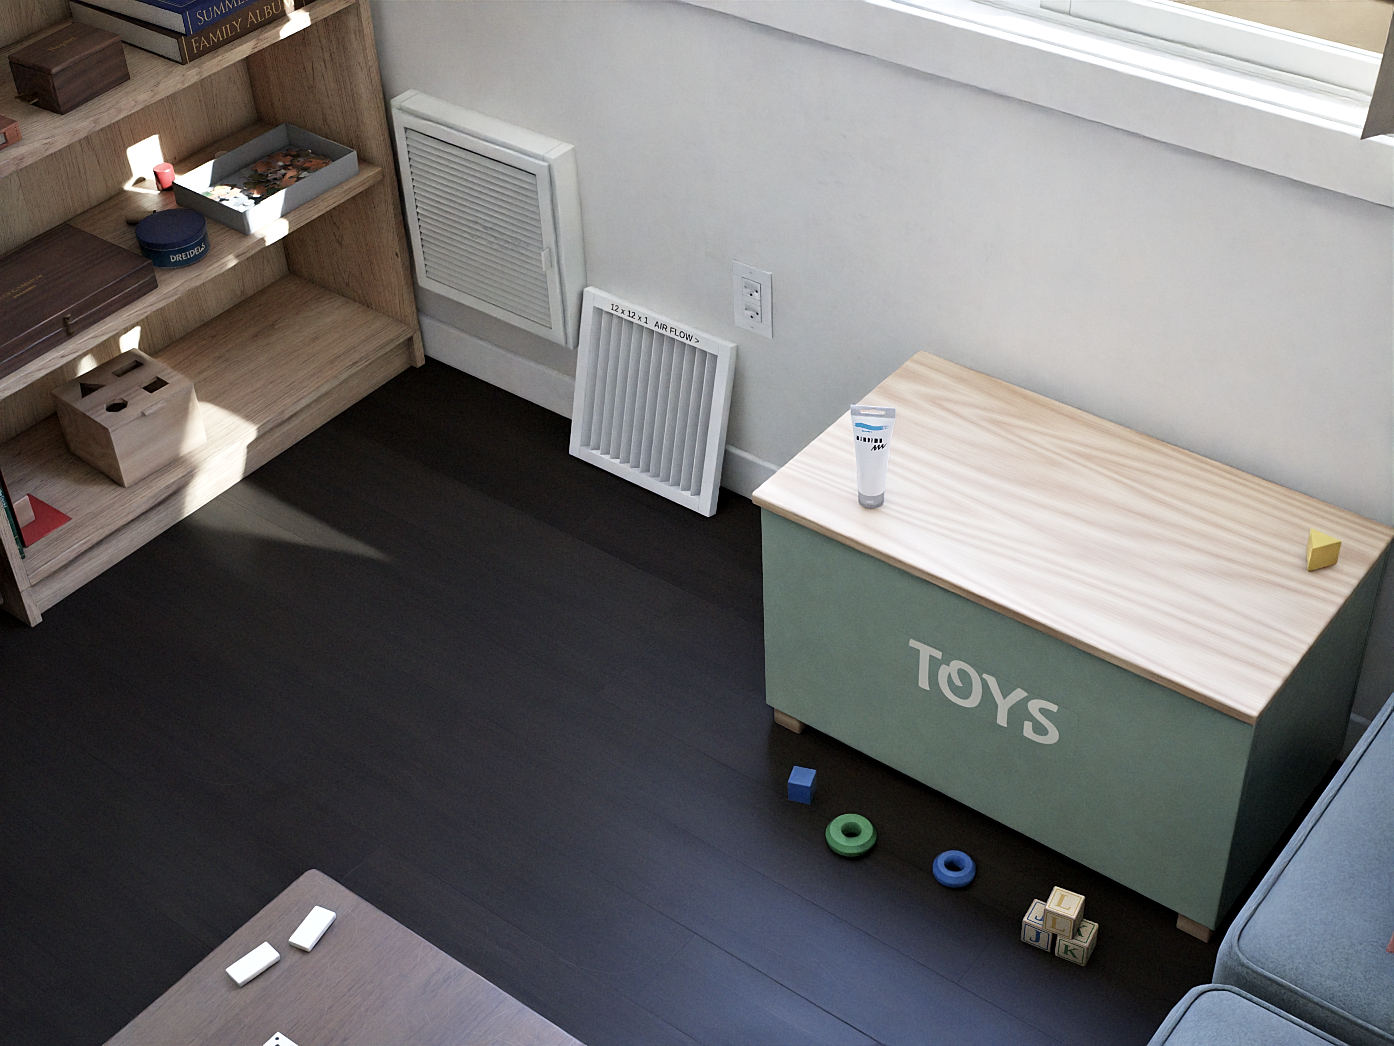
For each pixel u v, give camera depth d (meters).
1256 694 2.135
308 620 2.932
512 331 3.299
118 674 2.856
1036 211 2.467
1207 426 2.477
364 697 2.796
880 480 2.390
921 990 2.357
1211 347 2.408
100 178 3.131
